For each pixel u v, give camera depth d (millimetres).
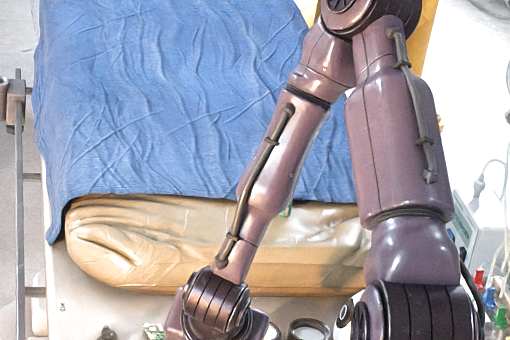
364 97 974
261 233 1080
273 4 2179
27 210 3123
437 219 919
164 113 1740
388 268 893
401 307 871
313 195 1580
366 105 970
